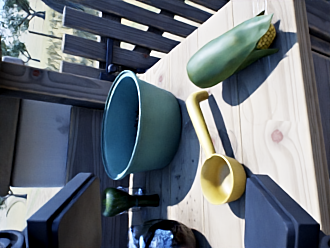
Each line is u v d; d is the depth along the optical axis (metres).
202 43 0.512
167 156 0.542
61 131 0.805
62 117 0.815
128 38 1.085
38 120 0.779
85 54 0.980
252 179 0.097
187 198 0.500
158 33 1.197
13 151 0.717
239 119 0.406
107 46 1.019
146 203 0.574
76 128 0.760
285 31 0.350
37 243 0.066
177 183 0.535
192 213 0.482
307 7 0.413
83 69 0.965
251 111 0.386
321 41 0.434
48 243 0.066
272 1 0.375
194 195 0.482
